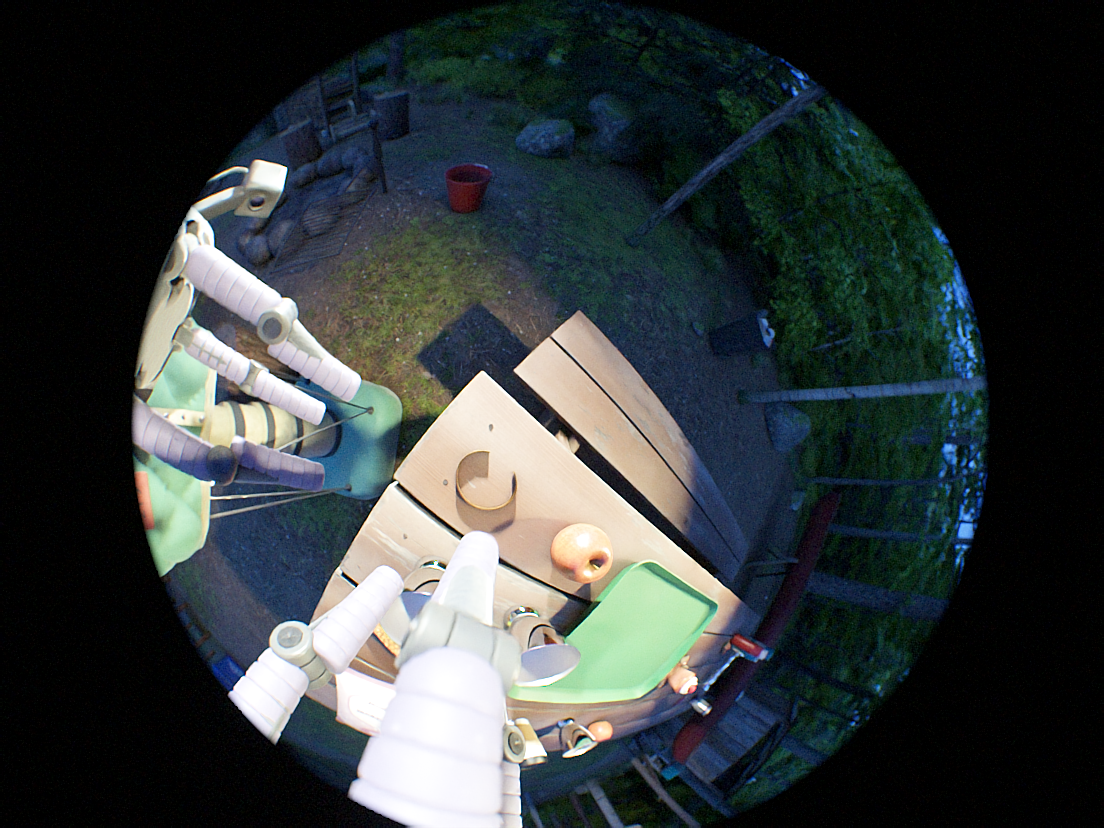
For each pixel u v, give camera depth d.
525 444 0.226
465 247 0.886
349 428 0.559
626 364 0.672
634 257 1.308
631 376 0.676
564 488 0.239
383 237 0.703
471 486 0.204
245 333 0.230
